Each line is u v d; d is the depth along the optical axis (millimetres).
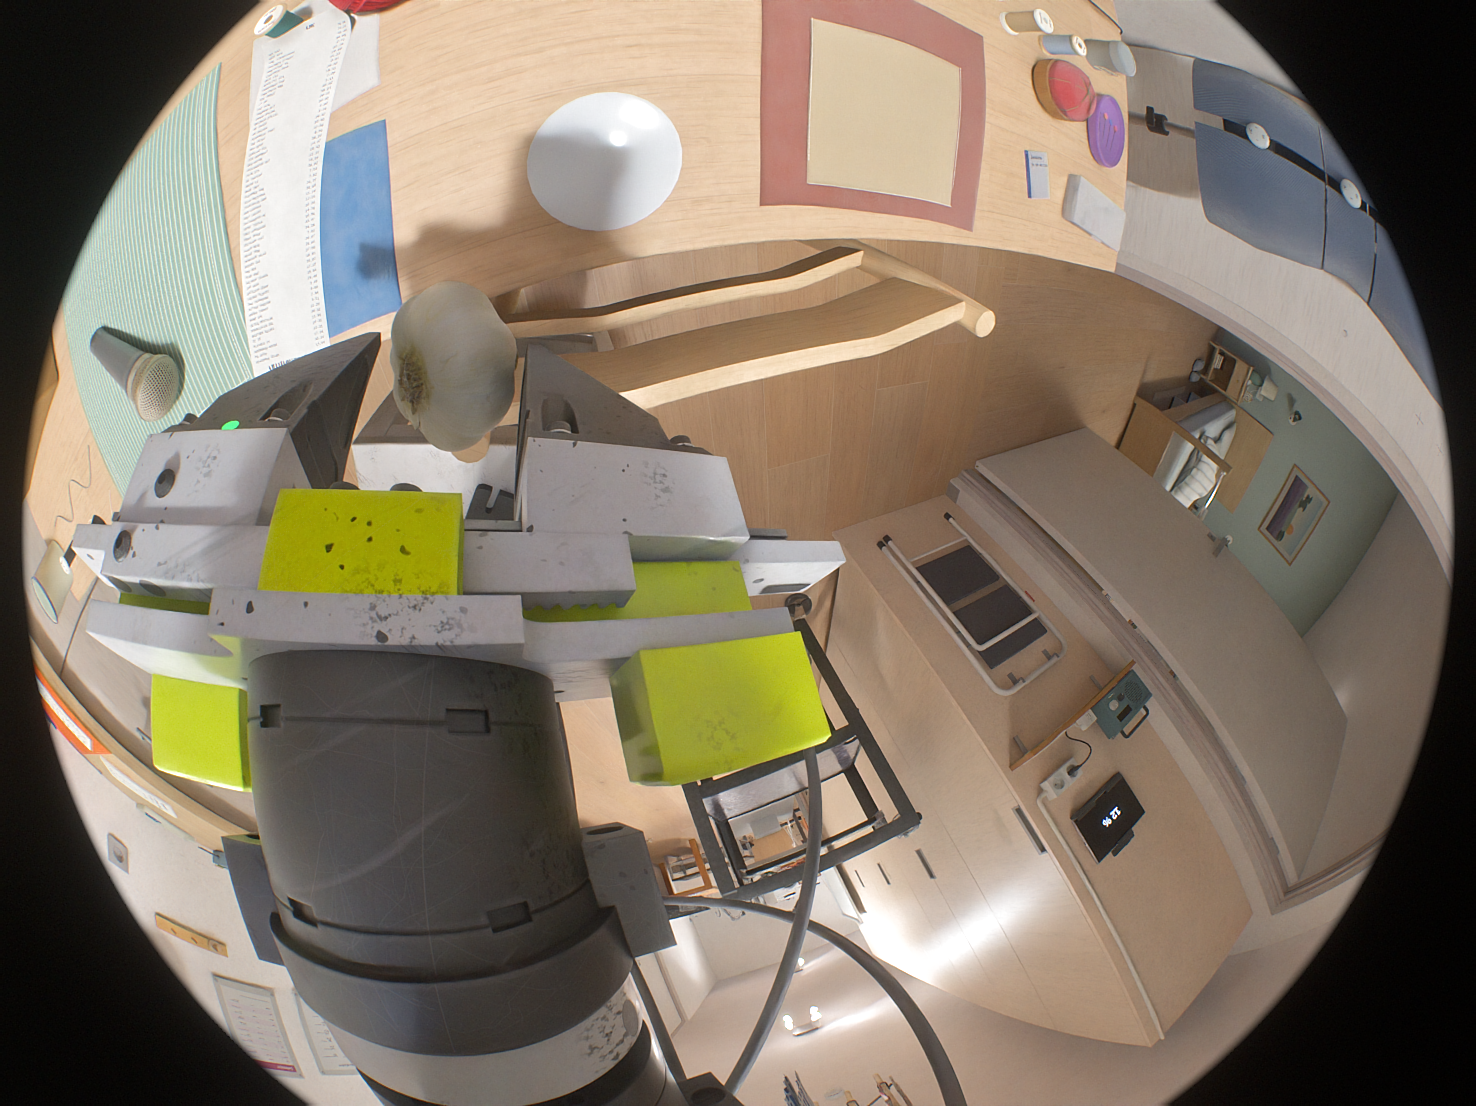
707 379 260
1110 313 1437
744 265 933
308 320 167
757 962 5379
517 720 50
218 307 114
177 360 106
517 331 314
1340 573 1072
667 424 1153
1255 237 191
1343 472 962
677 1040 2310
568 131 167
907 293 312
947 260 1072
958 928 1277
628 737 66
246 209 89
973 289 1166
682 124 189
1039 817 829
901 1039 1279
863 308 315
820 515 1605
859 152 227
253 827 350
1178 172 352
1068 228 310
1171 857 578
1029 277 1189
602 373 269
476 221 187
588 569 65
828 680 1537
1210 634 929
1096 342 1533
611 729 2131
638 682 60
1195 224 392
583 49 133
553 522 67
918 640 1303
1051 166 255
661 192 208
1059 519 1427
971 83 190
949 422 1529
